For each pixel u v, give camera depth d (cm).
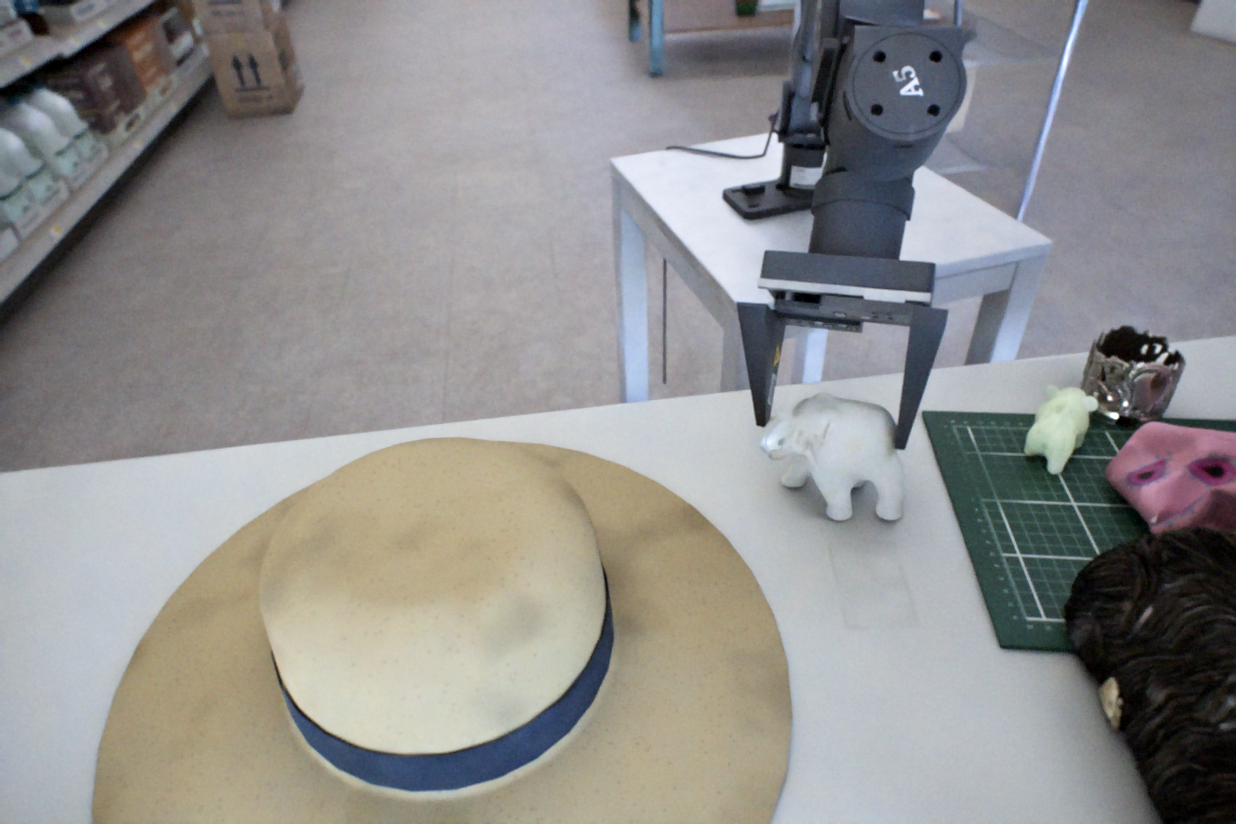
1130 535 53.8
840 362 199.3
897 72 42.4
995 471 59.0
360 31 481.6
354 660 36.3
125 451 180.1
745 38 445.8
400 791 39.8
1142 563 43.1
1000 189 277.4
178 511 58.7
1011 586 50.7
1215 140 305.4
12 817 41.9
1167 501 52.1
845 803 40.8
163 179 305.8
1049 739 43.1
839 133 45.8
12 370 206.7
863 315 48.6
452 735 37.7
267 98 358.4
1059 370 69.2
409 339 213.3
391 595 37.5
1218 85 354.2
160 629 49.8
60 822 41.5
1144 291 221.5
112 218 278.9
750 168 105.5
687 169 106.0
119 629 50.6
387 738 37.7
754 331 51.1
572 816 39.3
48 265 247.1
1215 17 407.7
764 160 107.5
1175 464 54.5
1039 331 207.5
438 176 302.1
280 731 42.9
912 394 49.6
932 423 63.5
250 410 190.6
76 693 47.1
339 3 544.6
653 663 45.6
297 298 232.0
